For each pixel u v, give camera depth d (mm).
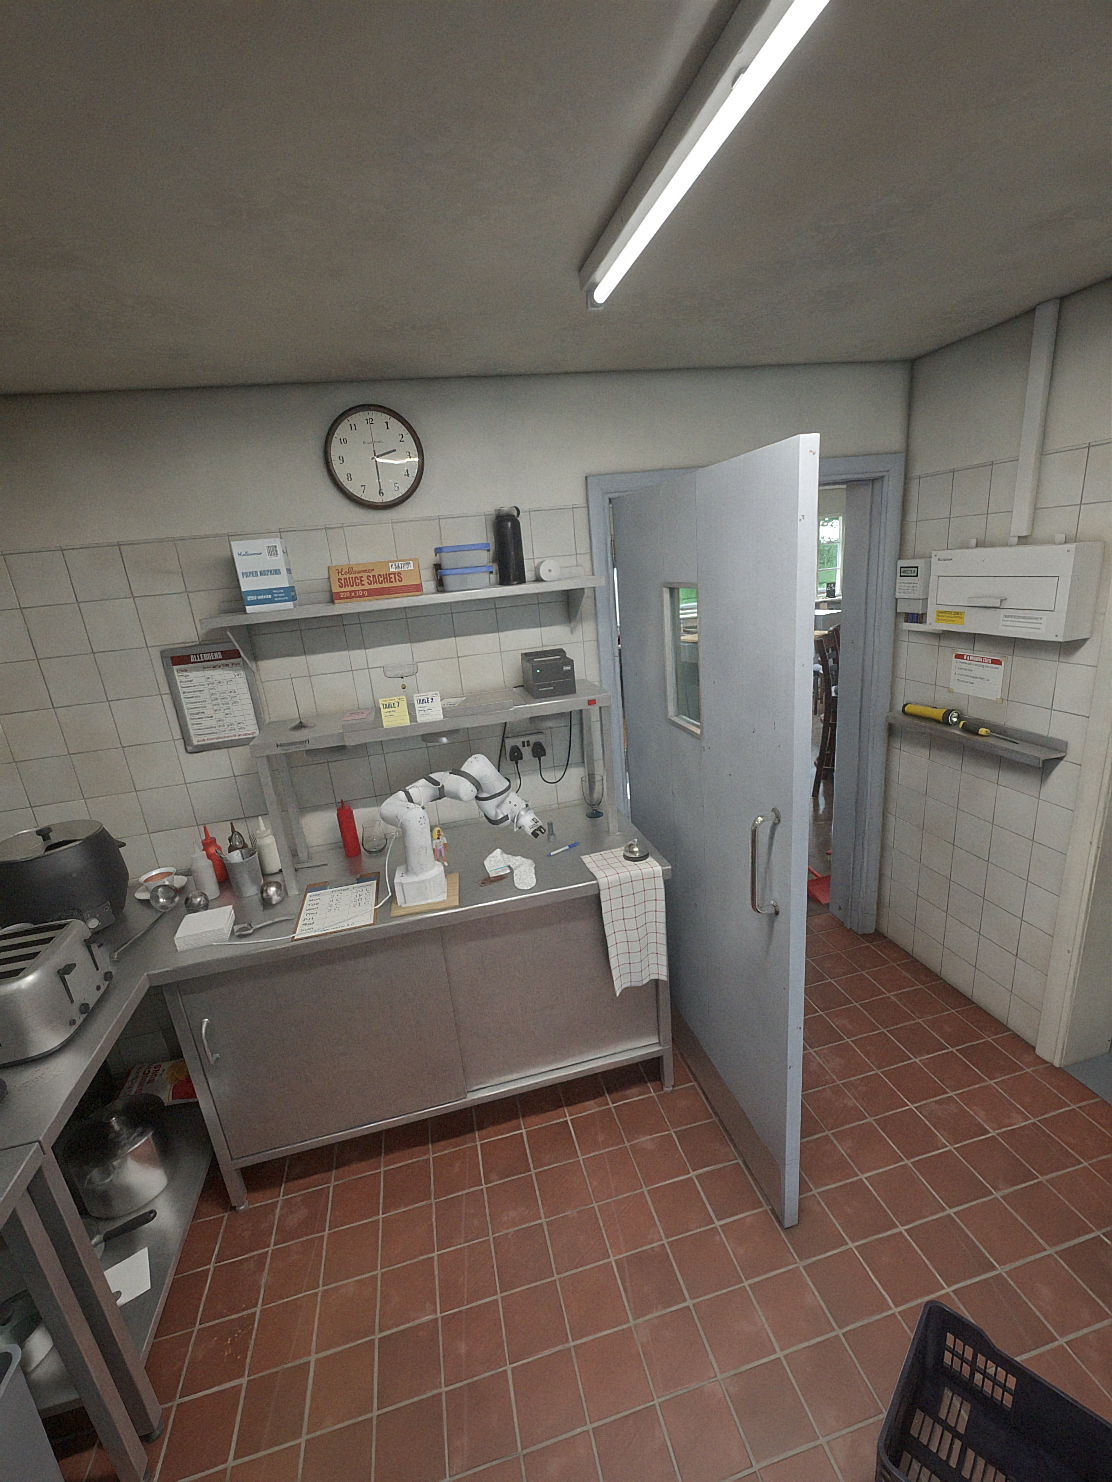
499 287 1352
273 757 2135
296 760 2155
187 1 630
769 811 1454
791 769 1338
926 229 1277
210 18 652
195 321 1372
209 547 1927
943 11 735
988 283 1606
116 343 1448
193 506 1889
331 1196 1944
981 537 2126
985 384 2028
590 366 1981
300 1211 1906
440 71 750
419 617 2125
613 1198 1855
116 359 1544
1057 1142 1889
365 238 1104
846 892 2966
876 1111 2047
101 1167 1675
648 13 698
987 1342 1288
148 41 671
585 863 1969
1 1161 1107
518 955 1935
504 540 2010
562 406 2053
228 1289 1712
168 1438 1422
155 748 2042
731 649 1510
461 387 1971
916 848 2640
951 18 746
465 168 937
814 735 5916
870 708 2640
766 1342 1487
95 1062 1348
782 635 1294
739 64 731
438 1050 1933
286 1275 1732
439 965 1856
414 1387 1468
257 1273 1744
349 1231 1832
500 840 2196
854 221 1215
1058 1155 1851
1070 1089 2057
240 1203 1909
